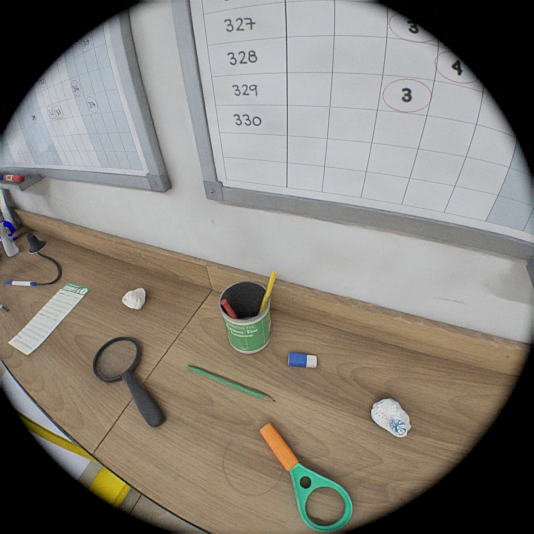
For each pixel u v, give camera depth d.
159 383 0.377
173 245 0.507
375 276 0.350
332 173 0.266
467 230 0.237
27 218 0.743
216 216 0.403
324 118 0.233
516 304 0.276
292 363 0.381
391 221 0.268
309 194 0.293
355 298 0.393
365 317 0.386
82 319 0.479
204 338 0.435
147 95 0.308
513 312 0.285
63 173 0.474
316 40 0.192
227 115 0.270
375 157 0.237
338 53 0.192
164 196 0.423
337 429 0.315
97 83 0.305
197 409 0.346
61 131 0.399
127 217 0.511
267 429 0.309
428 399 0.329
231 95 0.254
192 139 0.327
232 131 0.281
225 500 0.260
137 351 0.406
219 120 0.278
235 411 0.342
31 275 0.594
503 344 0.305
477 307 0.308
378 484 0.259
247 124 0.268
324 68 0.205
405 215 0.258
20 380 0.375
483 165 0.197
